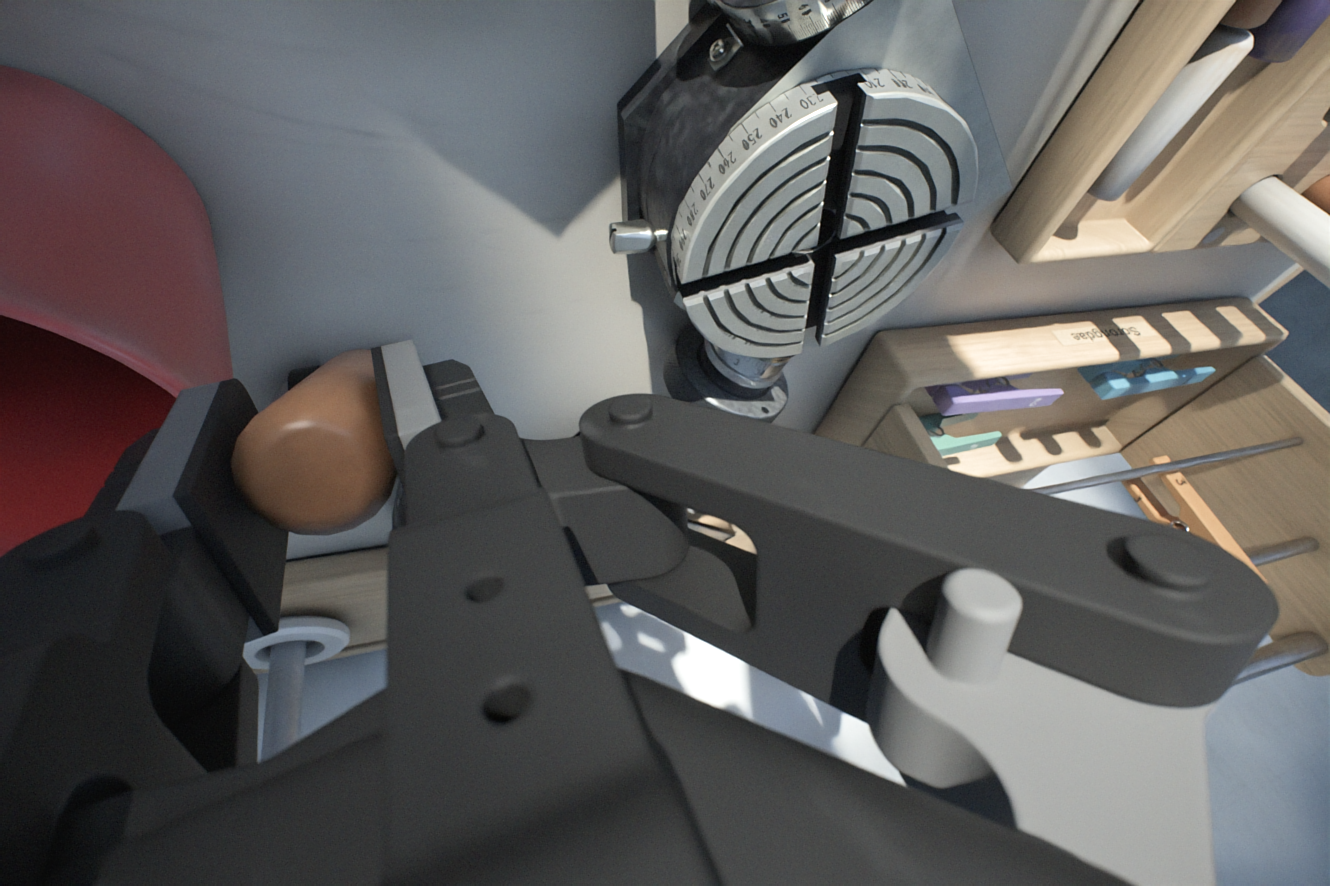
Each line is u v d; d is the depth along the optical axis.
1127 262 0.354
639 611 0.591
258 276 0.215
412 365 0.086
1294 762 0.628
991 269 0.325
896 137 0.161
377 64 0.170
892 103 0.152
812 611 0.055
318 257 0.215
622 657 0.562
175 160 0.177
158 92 0.162
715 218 0.167
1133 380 0.411
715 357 0.263
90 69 0.154
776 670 0.062
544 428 0.338
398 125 0.185
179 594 0.057
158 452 0.069
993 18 0.207
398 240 0.218
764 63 0.160
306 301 0.229
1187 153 0.271
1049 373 0.426
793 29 0.144
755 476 0.054
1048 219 0.261
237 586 0.068
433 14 0.164
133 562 0.050
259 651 0.399
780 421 0.403
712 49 0.170
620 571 0.069
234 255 0.206
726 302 0.197
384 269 0.226
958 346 0.341
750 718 0.551
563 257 0.243
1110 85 0.228
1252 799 0.596
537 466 0.068
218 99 0.167
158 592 0.052
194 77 0.162
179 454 0.068
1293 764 0.627
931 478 0.052
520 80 0.184
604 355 0.300
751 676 0.574
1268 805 0.595
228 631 0.063
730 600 0.067
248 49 0.160
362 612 0.424
